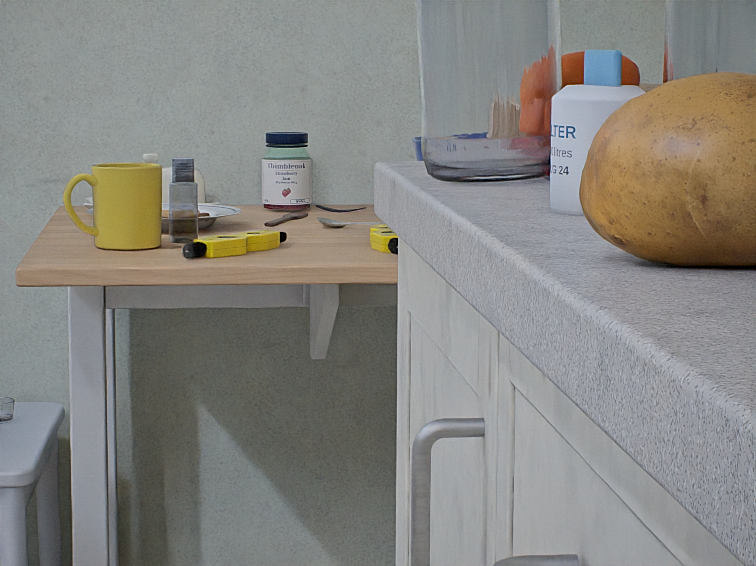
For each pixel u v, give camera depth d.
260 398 2.708
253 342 2.696
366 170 2.677
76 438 2.289
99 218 2.086
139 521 2.715
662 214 0.684
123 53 2.618
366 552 2.758
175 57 2.626
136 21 2.613
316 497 2.738
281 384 2.709
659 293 0.637
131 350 2.679
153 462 2.705
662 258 0.701
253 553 2.740
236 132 2.650
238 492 2.725
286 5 2.632
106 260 1.996
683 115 0.684
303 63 2.646
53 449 2.617
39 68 2.609
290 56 2.643
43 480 2.618
